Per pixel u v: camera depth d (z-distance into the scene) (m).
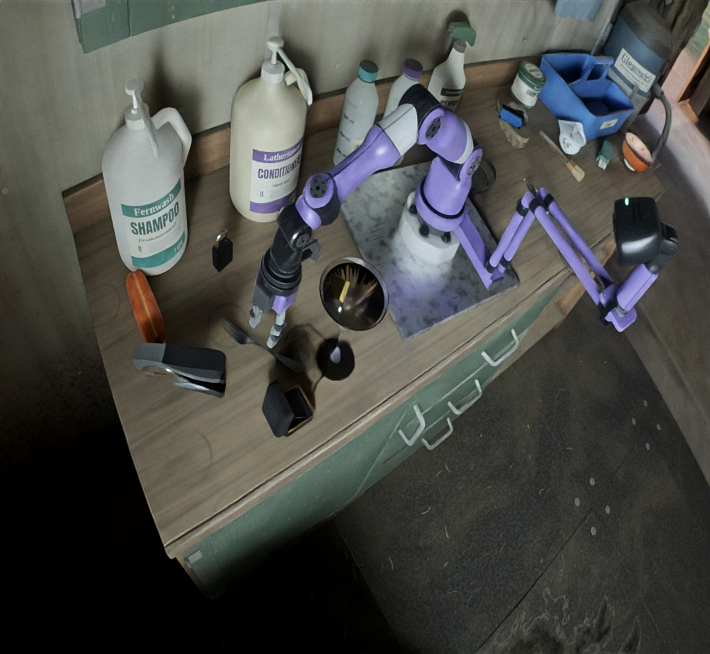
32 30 0.547
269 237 0.975
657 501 1.992
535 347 2.216
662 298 2.728
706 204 3.667
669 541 1.903
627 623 1.671
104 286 0.828
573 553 1.776
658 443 2.157
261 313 0.890
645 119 4.029
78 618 1.235
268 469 0.763
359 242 1.010
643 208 0.545
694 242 3.230
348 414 0.843
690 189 3.667
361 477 1.341
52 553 1.298
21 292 0.865
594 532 1.840
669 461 2.123
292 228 0.642
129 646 1.253
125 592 1.328
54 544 1.314
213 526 0.705
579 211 1.308
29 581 1.225
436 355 0.945
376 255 1.005
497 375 1.946
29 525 1.308
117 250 0.870
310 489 1.017
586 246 0.724
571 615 1.648
